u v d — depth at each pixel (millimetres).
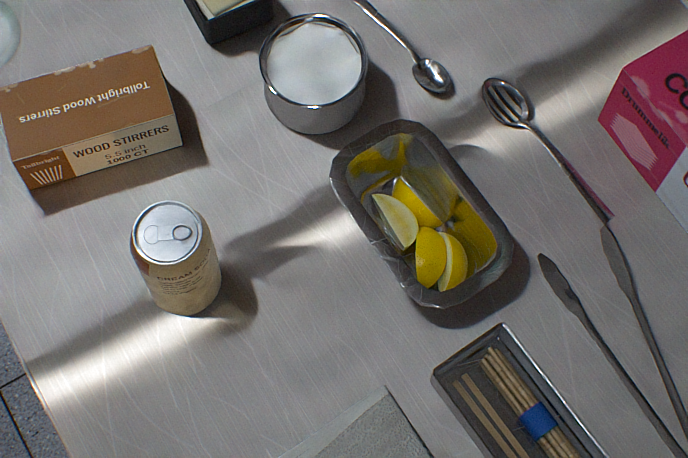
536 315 936
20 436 1791
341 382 908
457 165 922
